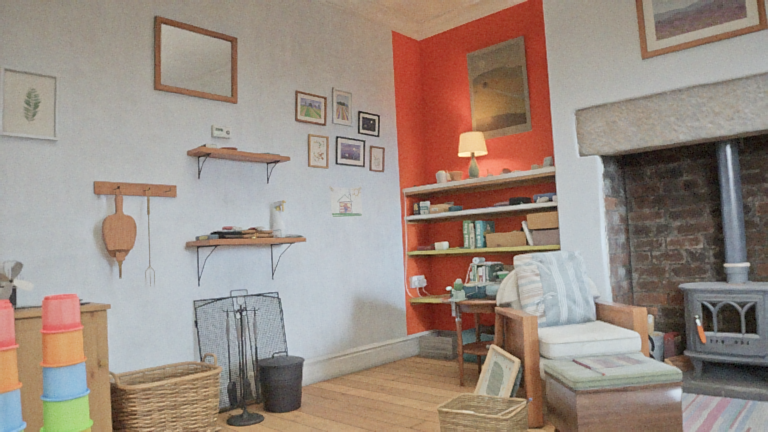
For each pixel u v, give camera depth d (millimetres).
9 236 2306
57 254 2444
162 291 2801
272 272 3311
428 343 4108
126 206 2696
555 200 3424
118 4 2730
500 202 3862
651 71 2990
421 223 4394
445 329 4369
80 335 1096
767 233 2983
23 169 2365
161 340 2776
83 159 2558
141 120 2783
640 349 2382
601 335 2379
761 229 3003
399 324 4137
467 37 4246
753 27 2631
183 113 2960
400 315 4153
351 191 3865
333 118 3768
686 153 3275
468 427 2156
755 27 2625
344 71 3903
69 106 2526
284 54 3510
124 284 2660
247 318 3131
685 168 3278
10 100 2332
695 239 3235
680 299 3292
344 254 3772
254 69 3328
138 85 2783
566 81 3331
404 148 4336
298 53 3597
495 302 3011
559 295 2644
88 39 2609
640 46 3008
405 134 4358
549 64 3408
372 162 4035
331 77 3804
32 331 2053
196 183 2989
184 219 2921
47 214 2425
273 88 3426
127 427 2309
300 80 3594
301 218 3517
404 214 4276
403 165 4311
